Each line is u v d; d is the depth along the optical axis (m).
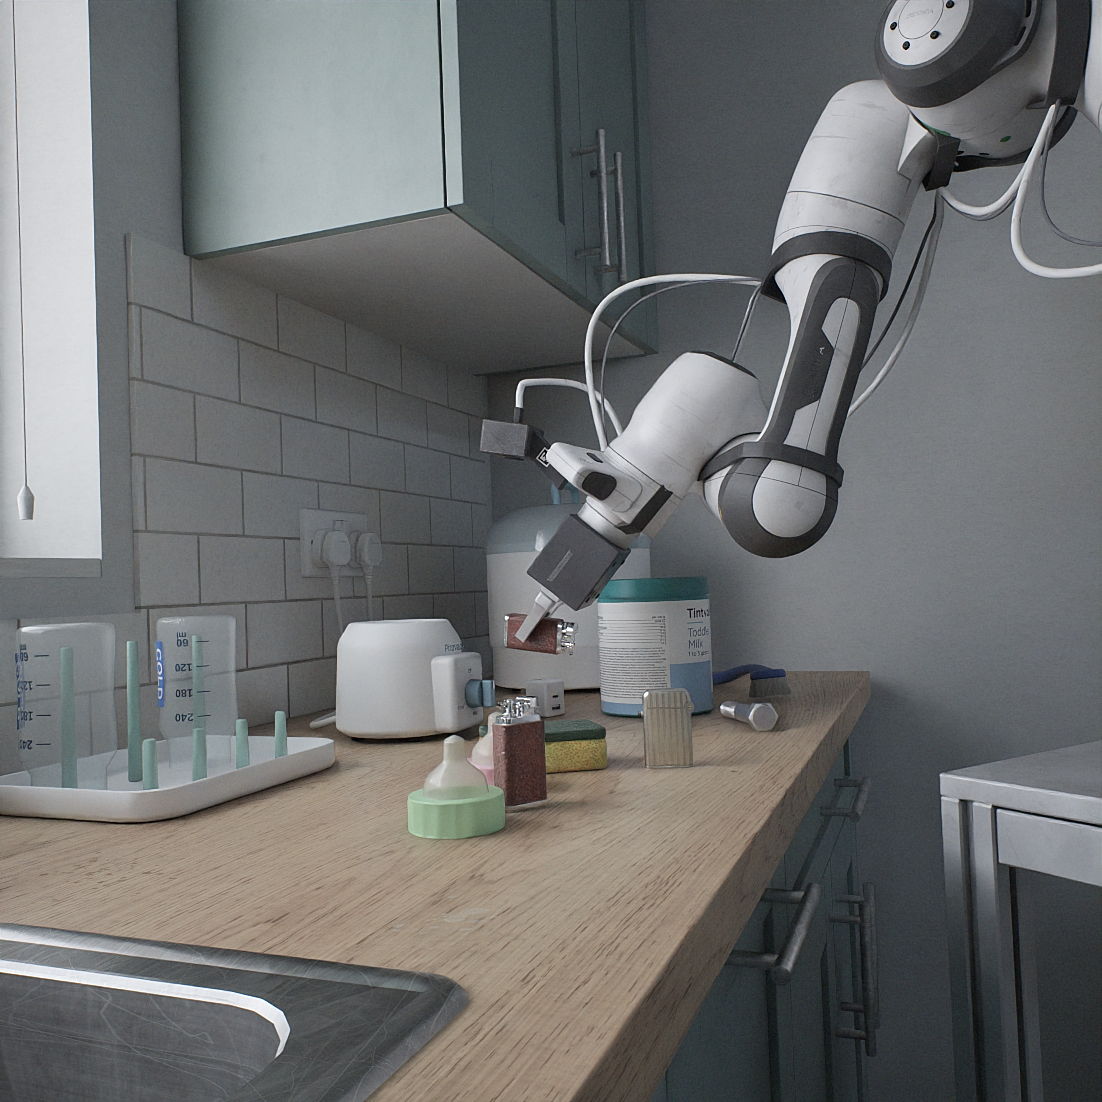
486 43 1.023
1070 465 1.458
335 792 0.746
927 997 1.517
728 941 0.495
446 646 0.992
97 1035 0.390
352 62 1.001
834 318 0.850
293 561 1.221
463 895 0.485
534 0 1.182
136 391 0.993
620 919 0.442
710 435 0.923
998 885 0.660
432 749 0.928
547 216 1.167
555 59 1.231
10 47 1.006
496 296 1.263
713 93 1.658
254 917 0.464
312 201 1.015
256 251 1.065
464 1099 0.292
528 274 1.178
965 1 0.745
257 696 1.146
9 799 0.700
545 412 1.758
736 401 0.921
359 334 1.387
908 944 1.528
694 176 1.668
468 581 1.672
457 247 1.076
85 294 0.965
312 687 1.246
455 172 0.958
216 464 1.099
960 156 0.914
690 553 1.660
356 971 0.383
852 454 1.569
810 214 0.882
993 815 0.661
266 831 0.631
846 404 0.859
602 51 1.430
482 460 1.746
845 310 0.851
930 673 1.522
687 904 0.459
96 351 0.959
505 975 0.384
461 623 1.640
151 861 0.570
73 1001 0.395
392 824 0.637
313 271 1.138
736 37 1.646
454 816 0.595
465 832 0.596
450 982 0.369
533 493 1.764
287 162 1.027
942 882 1.512
